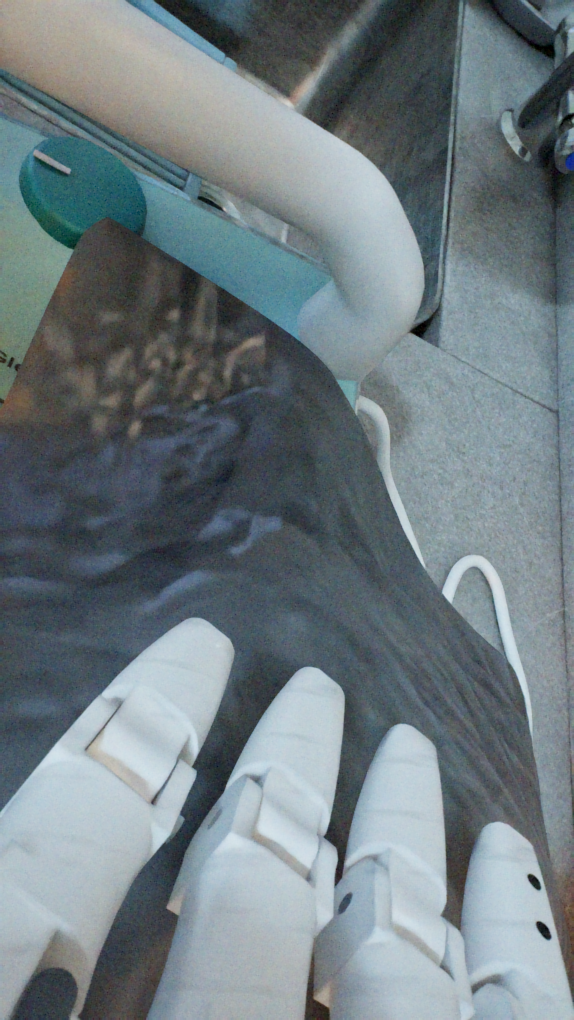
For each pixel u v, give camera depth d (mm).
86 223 252
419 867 104
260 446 248
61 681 174
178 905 84
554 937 110
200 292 270
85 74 208
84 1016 120
